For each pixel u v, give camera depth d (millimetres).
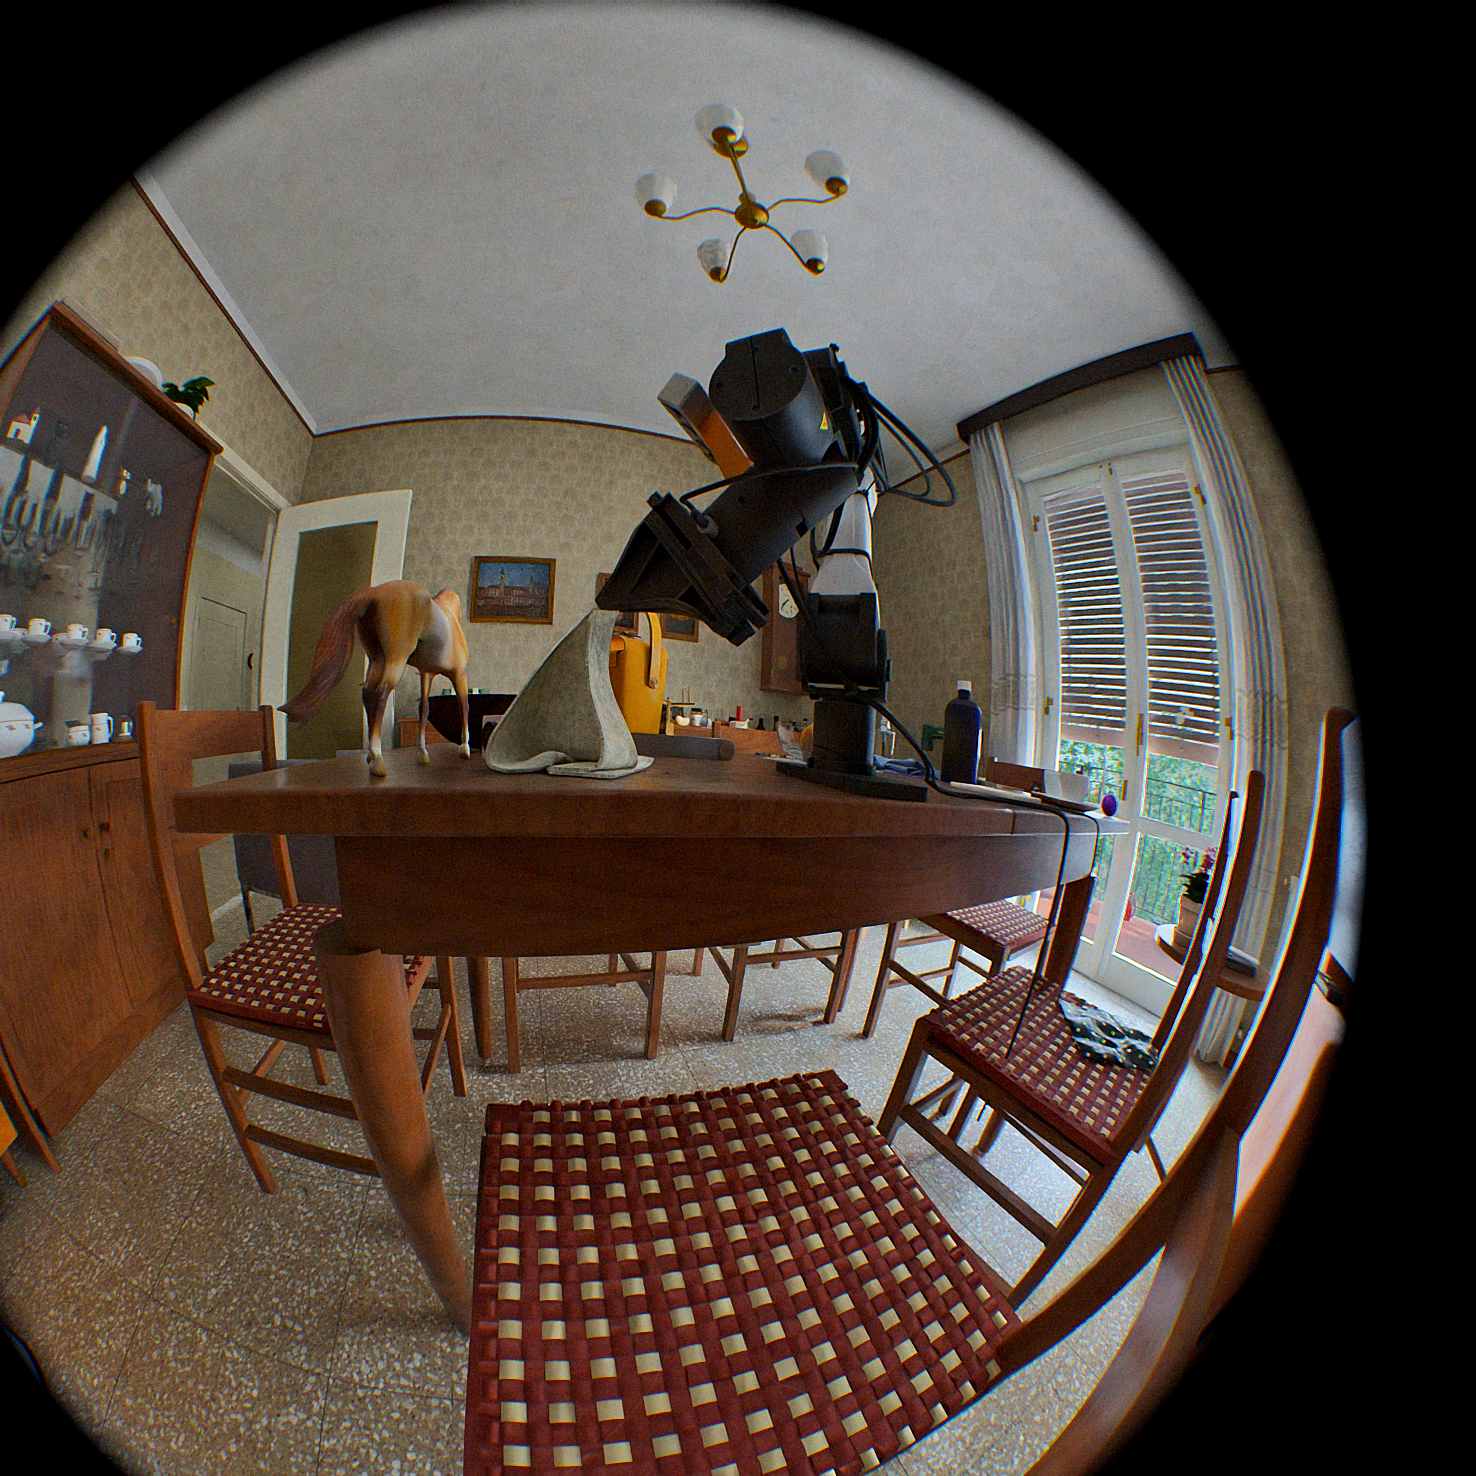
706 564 242
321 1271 420
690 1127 378
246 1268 350
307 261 596
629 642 704
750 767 522
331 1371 257
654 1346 172
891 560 2449
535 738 364
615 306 1277
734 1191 299
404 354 1433
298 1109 759
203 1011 436
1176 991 233
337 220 460
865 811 261
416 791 207
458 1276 359
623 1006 1391
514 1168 319
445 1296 357
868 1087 956
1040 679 1460
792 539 234
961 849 369
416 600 254
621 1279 225
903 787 279
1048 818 327
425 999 1321
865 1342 144
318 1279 403
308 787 197
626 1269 232
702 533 236
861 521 327
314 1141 691
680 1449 99
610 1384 145
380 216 531
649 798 230
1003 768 1014
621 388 1928
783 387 140
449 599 344
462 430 2048
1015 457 1197
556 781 250
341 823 201
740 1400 127
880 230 497
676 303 1228
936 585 2086
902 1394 93
